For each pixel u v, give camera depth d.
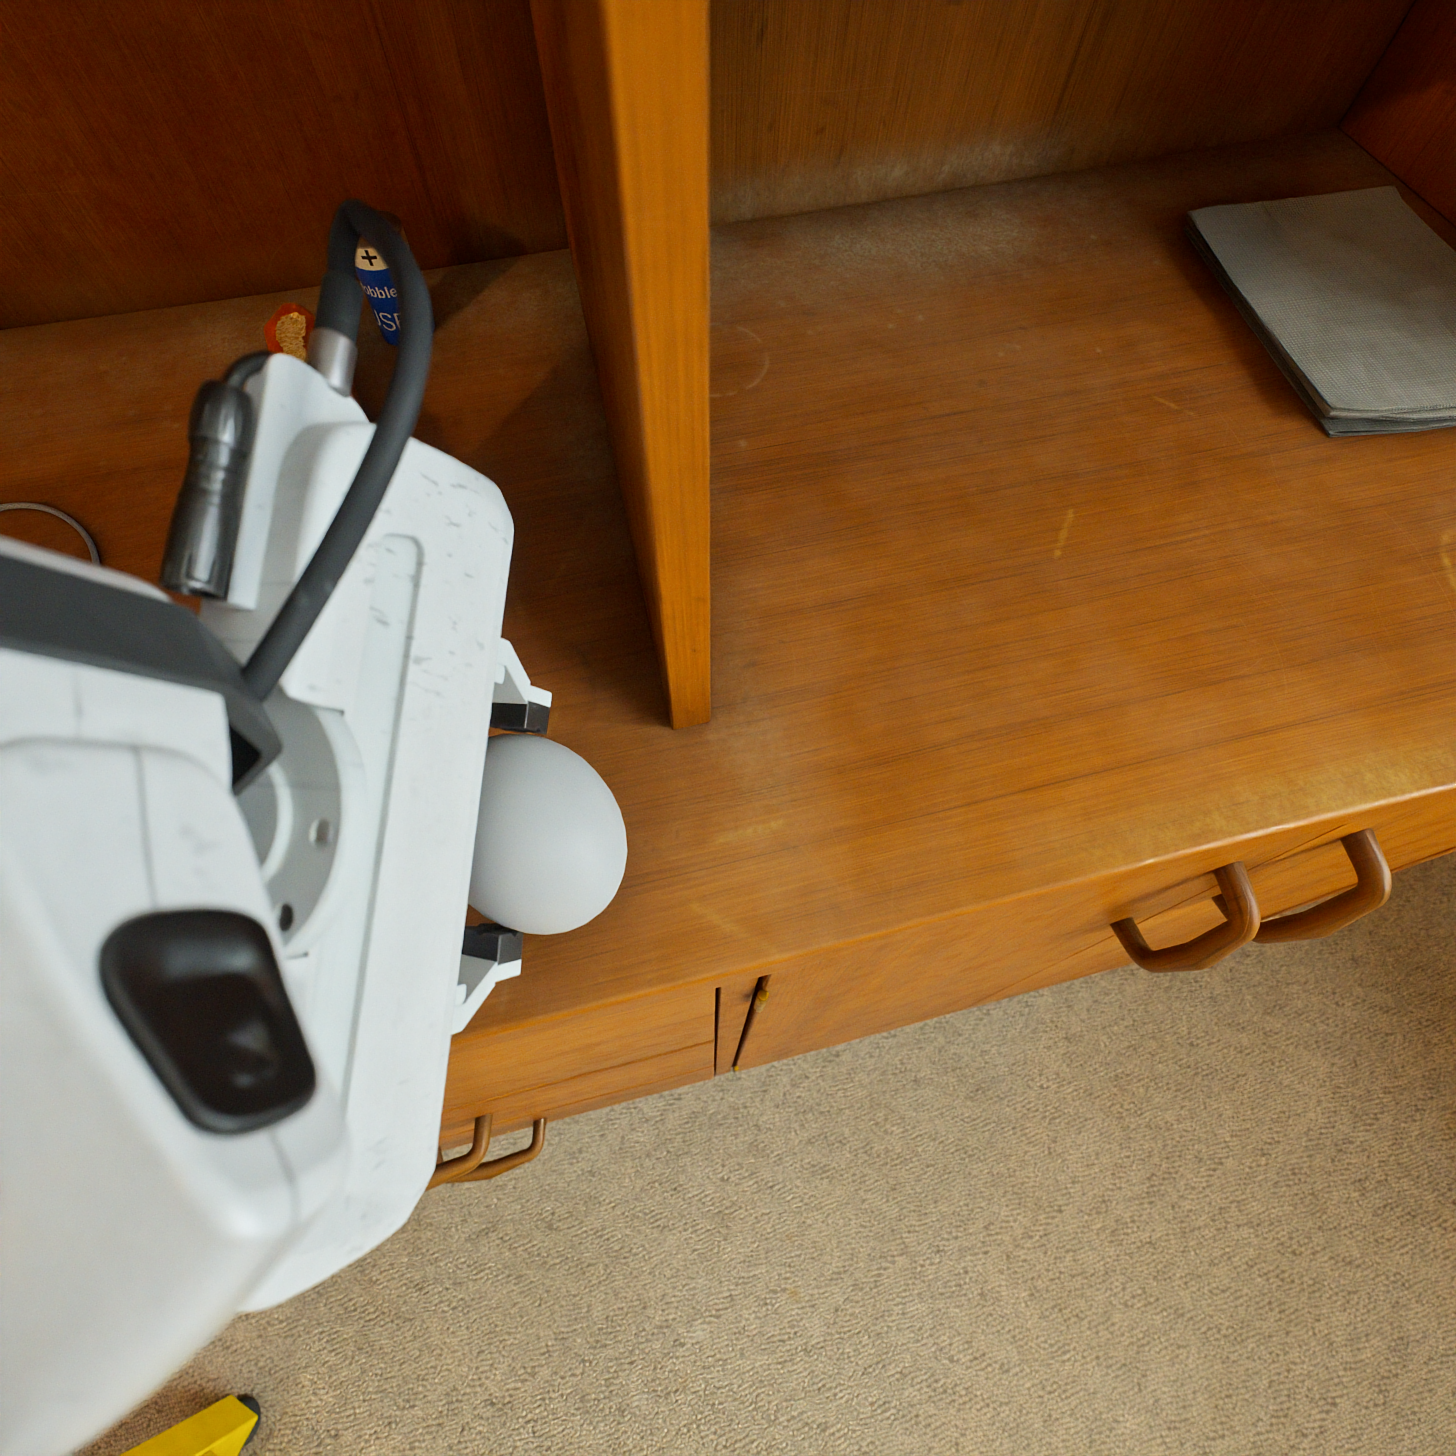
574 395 0.423
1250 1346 0.804
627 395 0.211
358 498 0.139
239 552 0.160
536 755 0.254
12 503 0.383
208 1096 0.089
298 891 0.158
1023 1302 0.821
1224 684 0.332
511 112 0.420
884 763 0.315
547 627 0.349
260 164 0.414
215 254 0.445
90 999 0.086
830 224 0.500
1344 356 0.417
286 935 0.157
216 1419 0.729
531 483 0.392
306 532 0.163
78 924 0.090
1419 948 0.994
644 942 0.282
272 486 0.167
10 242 0.418
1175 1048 0.938
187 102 0.386
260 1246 0.087
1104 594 0.356
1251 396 0.419
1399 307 0.435
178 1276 0.084
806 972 0.329
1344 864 0.487
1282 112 0.530
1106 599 0.354
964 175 0.511
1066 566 0.364
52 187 0.402
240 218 0.433
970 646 0.342
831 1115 0.906
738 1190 0.871
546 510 0.383
